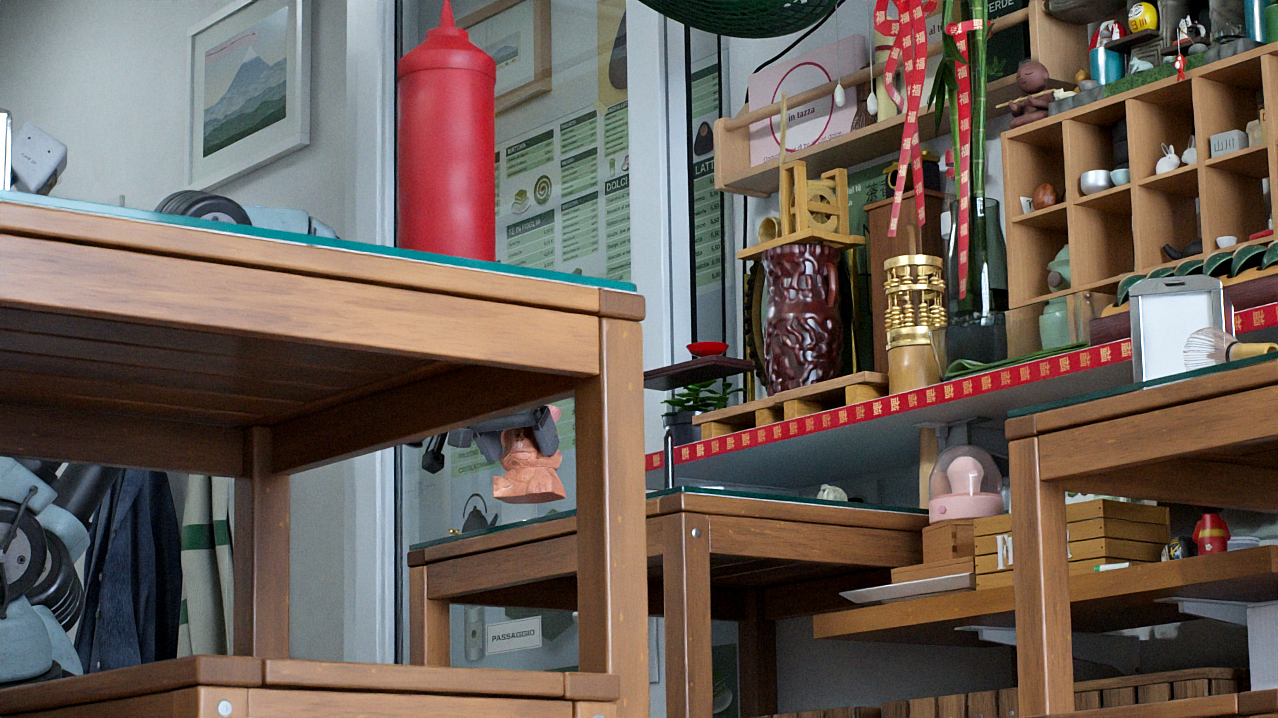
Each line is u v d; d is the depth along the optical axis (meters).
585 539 2.157
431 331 2.073
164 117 5.917
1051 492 2.766
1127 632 3.495
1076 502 3.204
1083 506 3.125
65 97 6.361
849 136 3.899
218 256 1.966
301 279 2.010
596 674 2.051
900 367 3.480
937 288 3.503
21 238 1.877
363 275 2.038
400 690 1.949
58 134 6.370
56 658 3.593
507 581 3.526
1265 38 3.293
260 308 1.985
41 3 6.541
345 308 2.029
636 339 2.188
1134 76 3.391
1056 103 3.497
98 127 6.191
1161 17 3.416
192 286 1.953
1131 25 3.433
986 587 3.221
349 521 4.936
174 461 2.581
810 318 3.838
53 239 1.899
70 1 6.400
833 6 3.735
